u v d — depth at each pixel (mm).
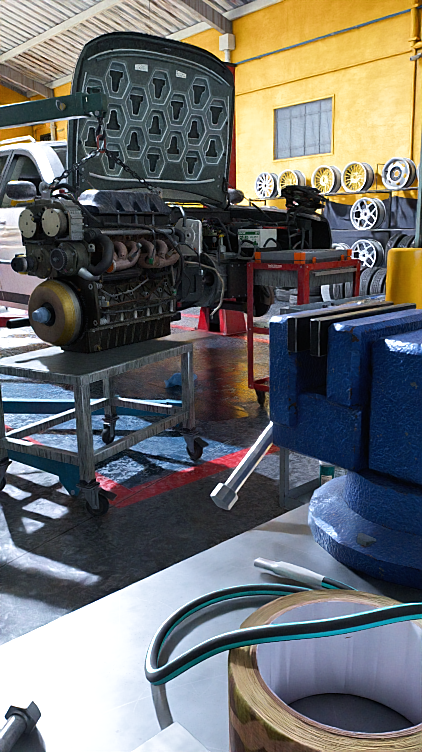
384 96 8463
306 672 297
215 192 5323
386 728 281
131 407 3229
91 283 2625
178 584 398
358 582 396
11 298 5231
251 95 10248
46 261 2644
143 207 2897
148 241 2853
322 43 9065
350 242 9233
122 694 305
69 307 2575
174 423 2933
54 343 2657
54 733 282
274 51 9663
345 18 8719
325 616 292
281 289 9652
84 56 4148
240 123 10533
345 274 3826
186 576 406
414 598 378
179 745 219
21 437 2791
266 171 10271
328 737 215
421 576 384
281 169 10024
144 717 290
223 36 10288
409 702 283
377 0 8319
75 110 2780
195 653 262
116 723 287
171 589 392
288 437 484
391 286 1282
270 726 220
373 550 403
